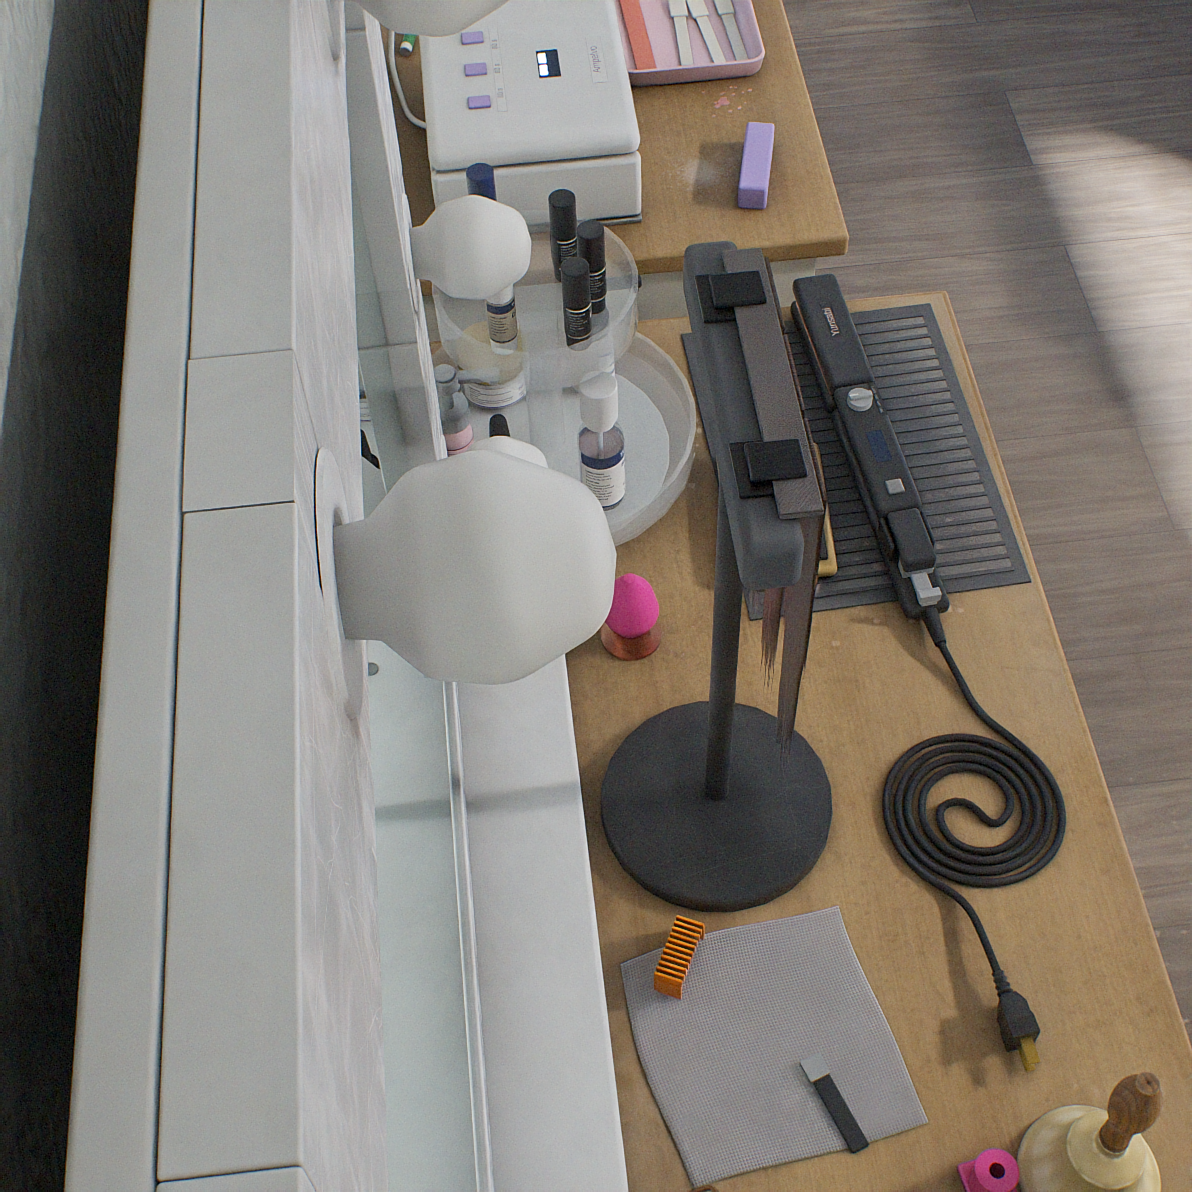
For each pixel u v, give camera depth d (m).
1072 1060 1.041
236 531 0.325
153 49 0.411
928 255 2.531
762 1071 1.042
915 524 1.235
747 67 1.516
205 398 0.345
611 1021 1.063
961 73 2.773
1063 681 1.200
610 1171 0.965
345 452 0.434
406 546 0.364
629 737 1.168
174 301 0.361
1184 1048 1.044
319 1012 0.287
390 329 0.866
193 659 0.308
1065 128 2.688
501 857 1.081
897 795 1.145
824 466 1.315
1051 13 2.858
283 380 0.347
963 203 2.594
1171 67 2.769
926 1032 1.054
